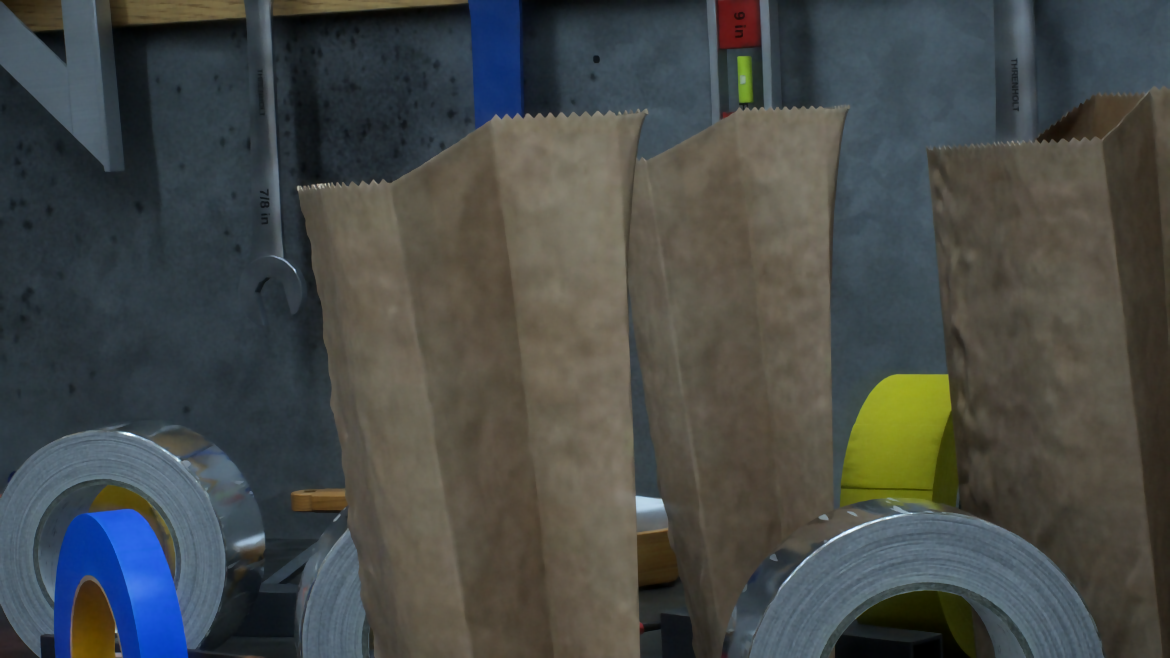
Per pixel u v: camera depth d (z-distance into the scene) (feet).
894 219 5.996
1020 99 5.667
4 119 6.894
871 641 4.423
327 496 6.059
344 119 6.514
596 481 3.144
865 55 5.991
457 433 3.110
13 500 4.782
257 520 4.814
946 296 4.156
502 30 6.159
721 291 4.047
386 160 6.476
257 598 5.163
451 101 6.398
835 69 6.020
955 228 4.071
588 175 3.115
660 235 4.008
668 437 4.073
